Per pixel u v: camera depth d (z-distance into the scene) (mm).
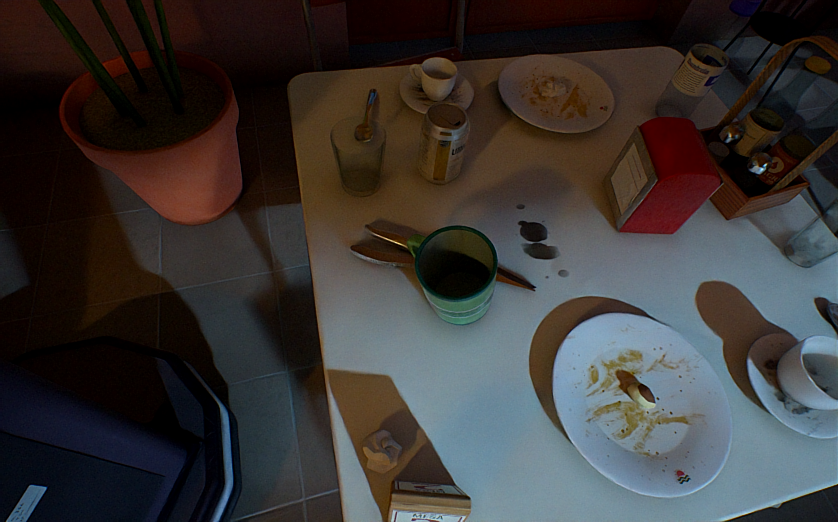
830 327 619
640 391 519
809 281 658
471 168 716
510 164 728
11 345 1230
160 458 786
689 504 485
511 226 662
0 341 1233
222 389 1218
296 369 1264
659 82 880
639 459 492
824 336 530
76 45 1035
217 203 1433
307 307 1365
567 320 589
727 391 557
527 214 677
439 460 487
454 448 494
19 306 1289
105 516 669
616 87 860
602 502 479
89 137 1171
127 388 959
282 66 1813
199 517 852
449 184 694
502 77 810
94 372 970
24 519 520
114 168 1158
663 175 574
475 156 731
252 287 1384
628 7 2212
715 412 522
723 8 2190
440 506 385
